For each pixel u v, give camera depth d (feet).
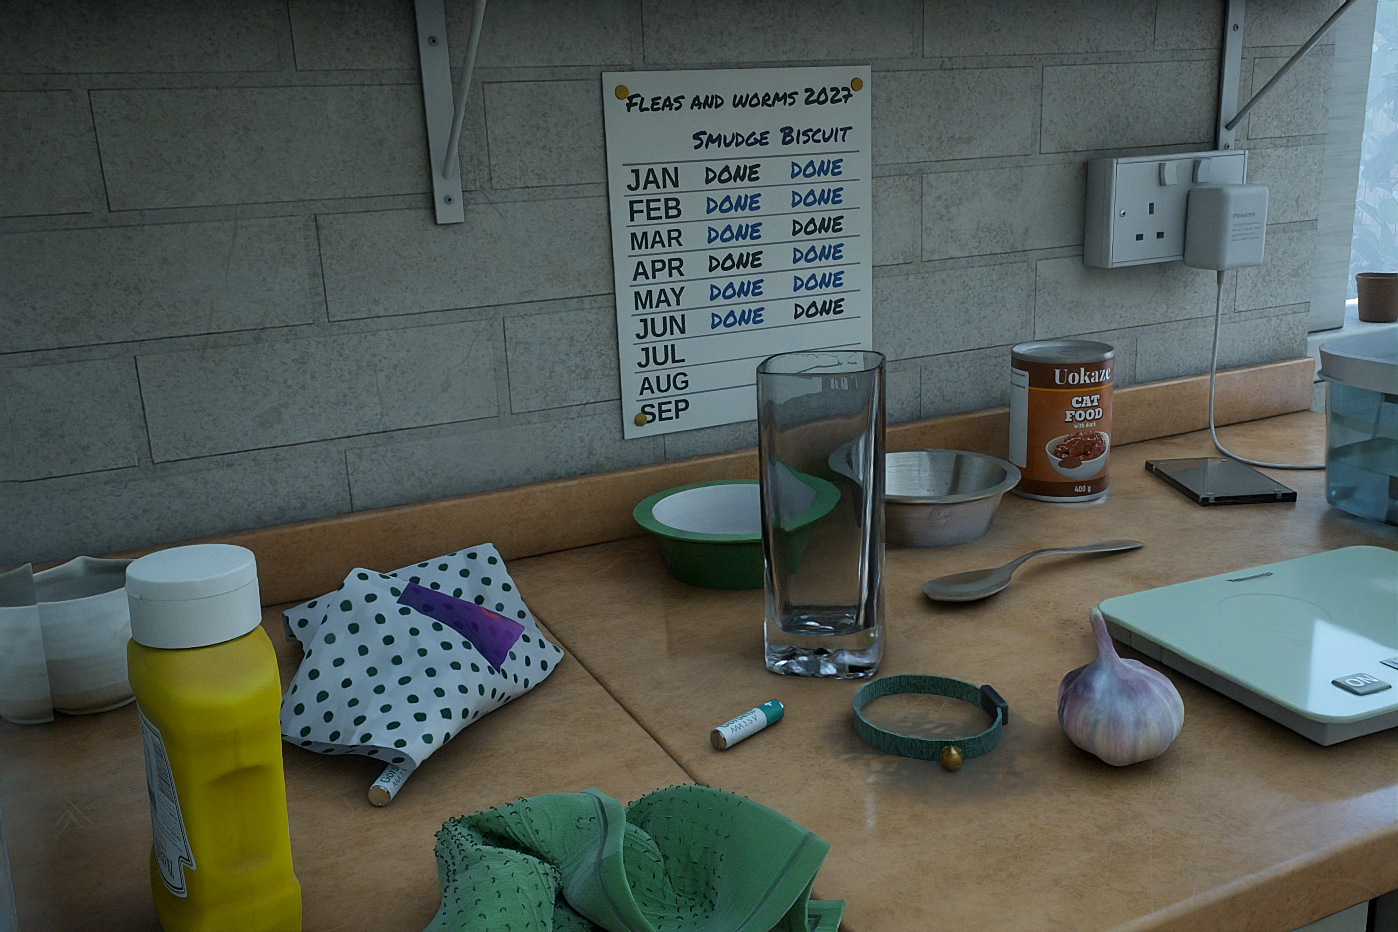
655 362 2.920
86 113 2.321
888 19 2.994
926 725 1.988
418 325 2.669
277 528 2.595
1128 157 3.300
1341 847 1.634
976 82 3.140
